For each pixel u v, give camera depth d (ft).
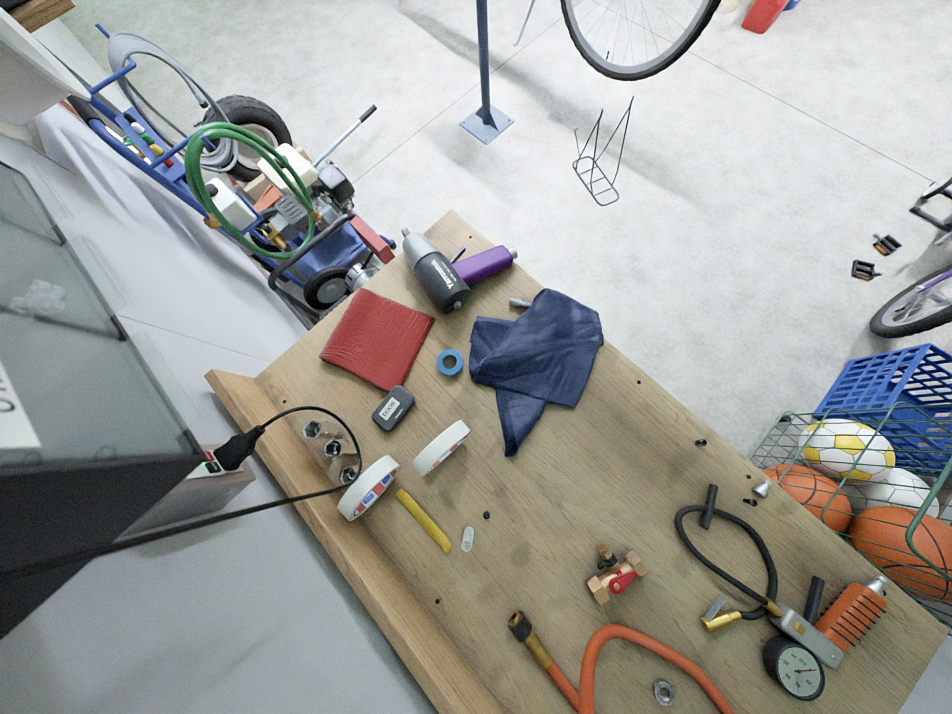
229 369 2.030
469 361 1.841
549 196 5.612
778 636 1.395
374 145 6.204
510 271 2.000
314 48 7.084
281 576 1.193
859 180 5.281
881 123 5.550
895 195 5.163
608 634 1.357
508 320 1.878
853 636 1.340
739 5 6.549
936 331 4.550
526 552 1.578
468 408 1.788
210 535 1.095
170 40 7.506
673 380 4.616
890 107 5.626
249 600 1.033
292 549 1.332
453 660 1.401
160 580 0.883
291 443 1.697
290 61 7.023
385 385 1.808
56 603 0.699
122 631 0.748
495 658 1.471
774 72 6.015
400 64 6.761
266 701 0.865
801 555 1.497
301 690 0.954
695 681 1.399
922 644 1.381
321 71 6.869
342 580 1.422
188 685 0.767
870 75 5.844
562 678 1.393
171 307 2.036
